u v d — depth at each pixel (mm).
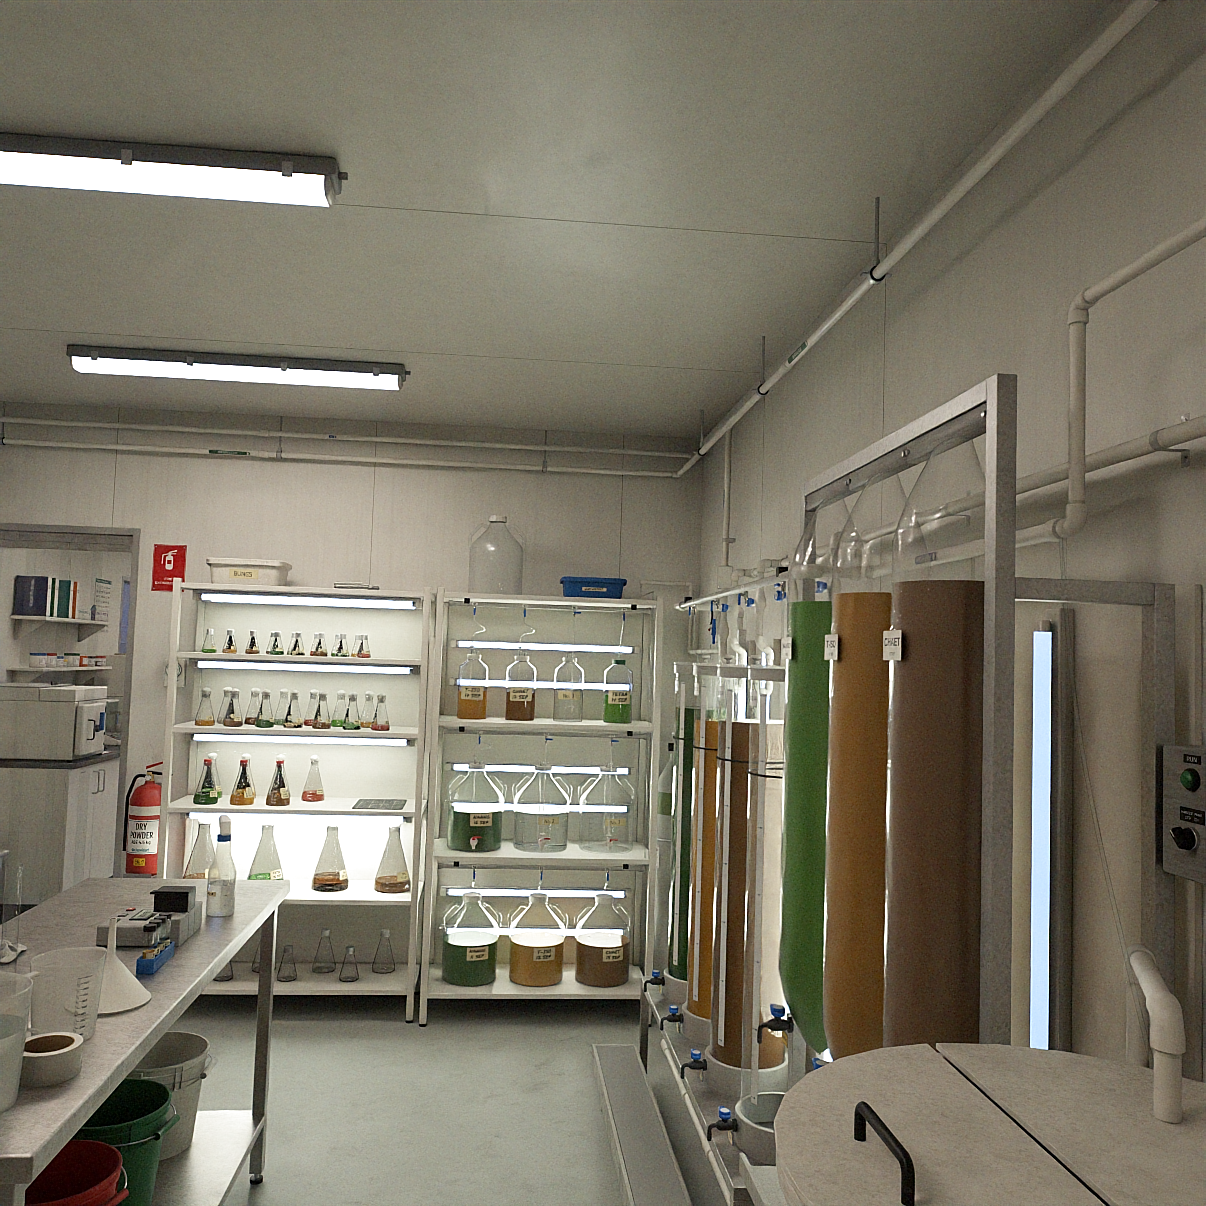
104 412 4695
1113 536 1585
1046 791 1651
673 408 4377
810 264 2759
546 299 3097
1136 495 1531
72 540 4687
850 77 1879
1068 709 1653
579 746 4794
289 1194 2908
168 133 2168
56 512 4652
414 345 3604
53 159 2188
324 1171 3043
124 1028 1839
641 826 4778
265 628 4693
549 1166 3118
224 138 2182
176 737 4647
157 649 4660
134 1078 2648
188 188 2240
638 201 2415
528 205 2456
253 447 4748
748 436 4025
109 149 2198
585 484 4879
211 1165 2671
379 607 4633
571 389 4123
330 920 4650
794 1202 931
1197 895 1354
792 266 2777
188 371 3769
